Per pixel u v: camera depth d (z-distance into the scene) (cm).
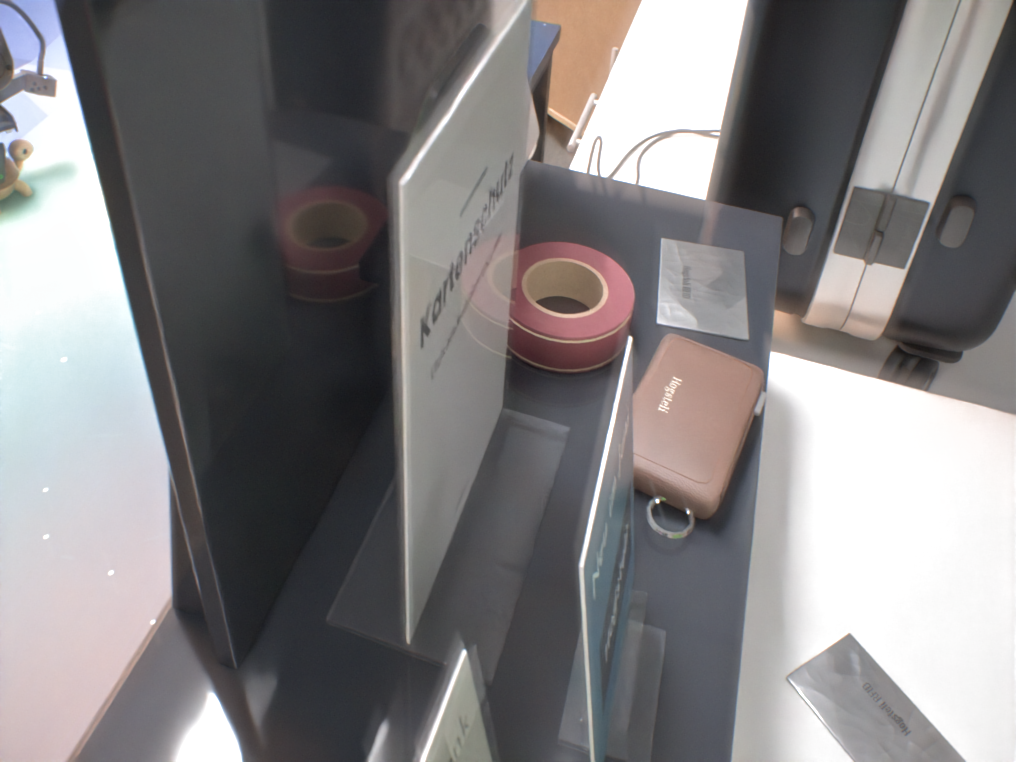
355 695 38.5
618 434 32.8
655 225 64.6
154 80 24.8
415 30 44.0
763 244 63.3
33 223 123.4
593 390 52.3
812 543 62.3
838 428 70.3
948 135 65.4
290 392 38.3
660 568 43.6
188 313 29.1
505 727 37.6
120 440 95.7
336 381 43.4
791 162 71.2
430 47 46.6
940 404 72.6
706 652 40.4
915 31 62.3
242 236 31.5
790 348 89.6
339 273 40.9
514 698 38.6
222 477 33.8
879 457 68.2
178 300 28.3
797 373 74.7
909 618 58.2
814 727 52.8
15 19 170.5
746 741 52.0
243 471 35.4
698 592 42.7
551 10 280.1
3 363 103.5
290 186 34.3
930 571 60.9
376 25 39.1
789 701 53.9
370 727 37.5
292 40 32.0
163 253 27.0
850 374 74.8
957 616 58.5
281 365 36.8
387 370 50.9
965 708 53.9
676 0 153.1
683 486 45.0
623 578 38.0
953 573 60.9
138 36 23.8
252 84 30.0
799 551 61.8
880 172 68.6
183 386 29.7
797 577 60.3
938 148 66.1
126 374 102.9
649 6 150.9
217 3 27.0
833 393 73.1
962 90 63.4
